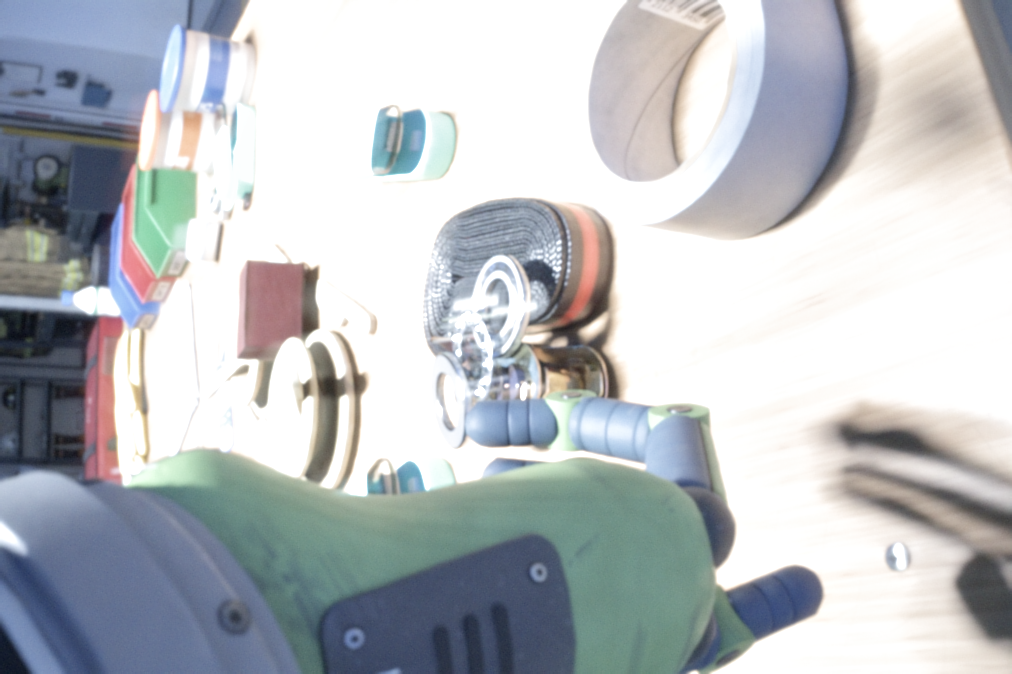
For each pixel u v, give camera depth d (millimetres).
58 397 9953
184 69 942
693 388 353
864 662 272
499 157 496
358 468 642
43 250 3058
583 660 136
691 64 364
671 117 373
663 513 151
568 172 437
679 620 150
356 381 654
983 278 247
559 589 131
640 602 142
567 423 246
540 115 462
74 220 6688
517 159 479
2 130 6302
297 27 859
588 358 406
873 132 284
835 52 290
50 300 3270
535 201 423
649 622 144
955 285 255
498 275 398
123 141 6830
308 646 111
